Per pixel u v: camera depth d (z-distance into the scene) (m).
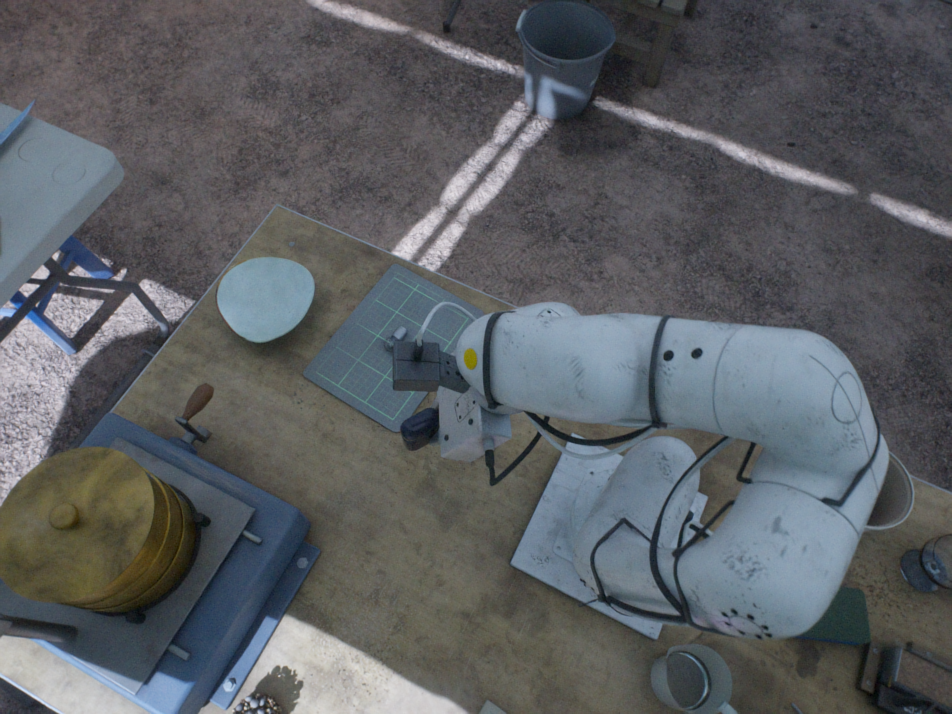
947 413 1.857
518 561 0.867
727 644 0.838
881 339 1.957
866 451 0.431
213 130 2.264
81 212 1.214
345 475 0.924
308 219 1.117
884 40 2.533
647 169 2.227
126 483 0.680
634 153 2.257
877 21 2.581
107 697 0.798
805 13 2.593
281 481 0.919
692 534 0.887
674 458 0.636
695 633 0.843
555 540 0.875
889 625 0.852
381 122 2.296
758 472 0.470
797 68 2.456
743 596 0.423
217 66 2.399
